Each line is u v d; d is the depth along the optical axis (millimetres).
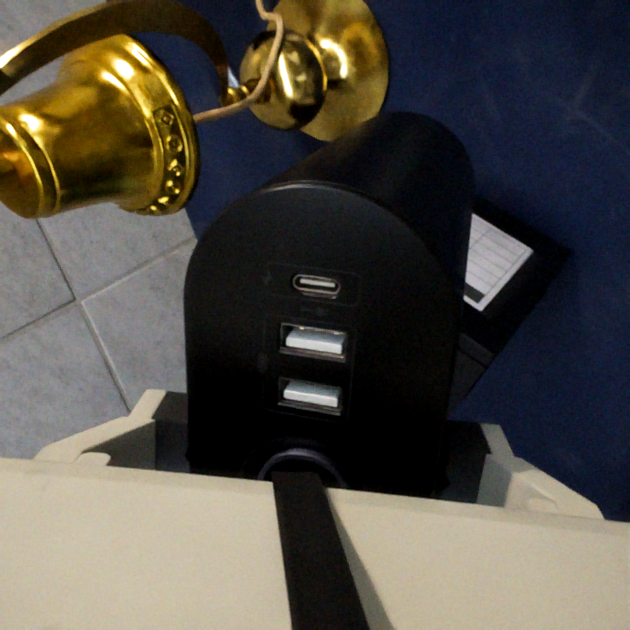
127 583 86
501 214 476
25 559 89
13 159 303
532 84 427
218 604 84
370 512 104
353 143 152
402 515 104
